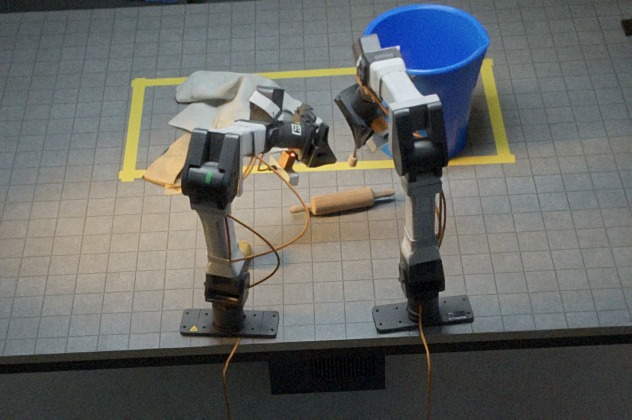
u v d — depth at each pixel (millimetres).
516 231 2757
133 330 2609
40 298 2690
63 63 3297
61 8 3643
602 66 3161
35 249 2799
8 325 2638
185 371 3229
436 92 2781
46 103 3179
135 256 2767
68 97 3192
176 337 2589
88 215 2871
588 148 2942
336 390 3149
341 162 2956
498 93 3109
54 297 2690
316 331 2580
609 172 2878
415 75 2739
